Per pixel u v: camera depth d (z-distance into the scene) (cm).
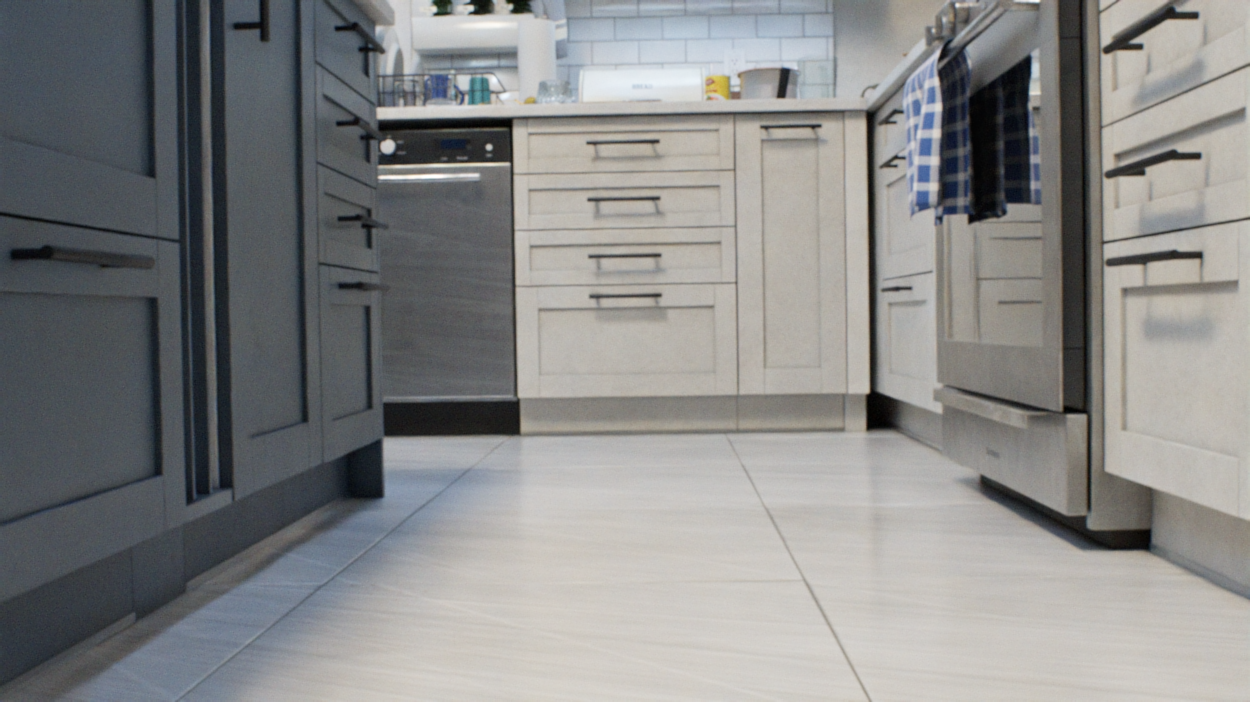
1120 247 158.9
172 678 113.9
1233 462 127.5
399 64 375.3
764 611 137.5
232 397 150.1
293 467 174.7
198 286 144.2
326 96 195.9
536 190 342.5
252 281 160.6
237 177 152.9
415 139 342.6
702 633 128.3
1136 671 111.0
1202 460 135.0
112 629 130.1
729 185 339.9
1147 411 152.7
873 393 388.4
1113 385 162.2
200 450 144.7
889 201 325.2
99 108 116.4
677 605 141.1
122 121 121.5
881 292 334.9
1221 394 131.8
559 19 377.1
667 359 342.6
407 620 135.7
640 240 341.1
